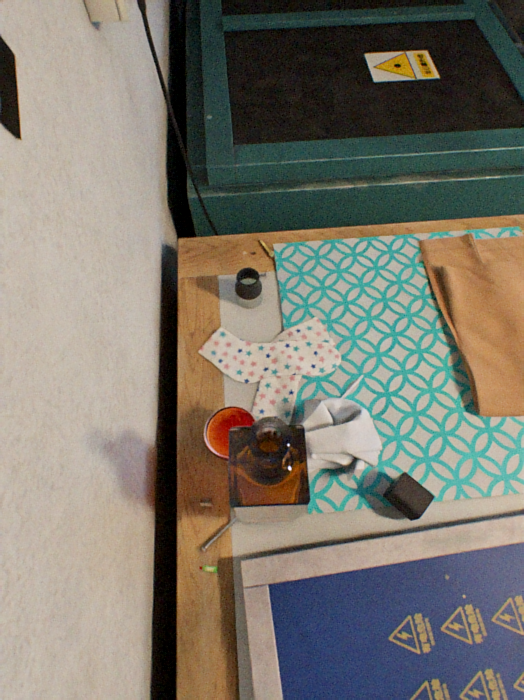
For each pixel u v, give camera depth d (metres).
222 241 0.741
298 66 0.937
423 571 0.506
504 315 0.646
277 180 0.827
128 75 0.616
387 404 0.599
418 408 0.597
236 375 0.621
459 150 0.806
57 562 0.287
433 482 0.550
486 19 1.022
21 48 0.295
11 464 0.242
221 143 0.815
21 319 0.266
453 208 0.915
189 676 0.459
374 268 0.710
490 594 0.495
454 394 0.606
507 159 0.833
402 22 1.021
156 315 0.674
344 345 0.643
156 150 0.796
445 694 0.452
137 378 0.529
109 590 0.377
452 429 0.583
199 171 0.851
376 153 0.802
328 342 0.642
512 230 0.749
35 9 0.323
